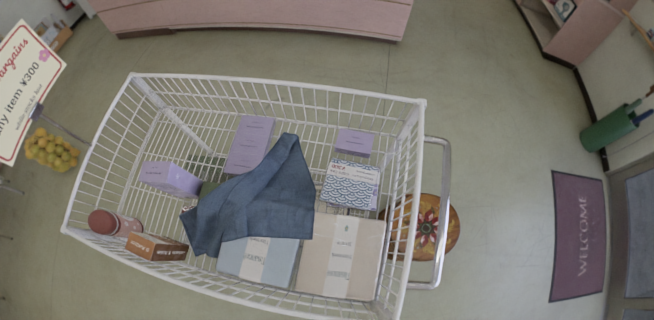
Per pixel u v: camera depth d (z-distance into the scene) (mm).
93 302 972
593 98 1427
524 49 1717
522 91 1526
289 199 626
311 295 547
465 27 1774
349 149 652
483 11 1903
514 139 1375
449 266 1109
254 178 614
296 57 1595
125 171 1293
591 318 883
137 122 1422
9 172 1271
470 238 1159
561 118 1449
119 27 1618
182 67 1589
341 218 562
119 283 1039
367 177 628
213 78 559
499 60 1637
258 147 654
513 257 1107
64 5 1644
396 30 1474
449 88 1509
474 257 1120
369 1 1293
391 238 899
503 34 1776
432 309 1028
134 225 557
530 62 1656
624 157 1085
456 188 1261
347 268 520
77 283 1005
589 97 1472
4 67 208
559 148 1354
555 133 1399
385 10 1336
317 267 521
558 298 979
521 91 1526
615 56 1109
